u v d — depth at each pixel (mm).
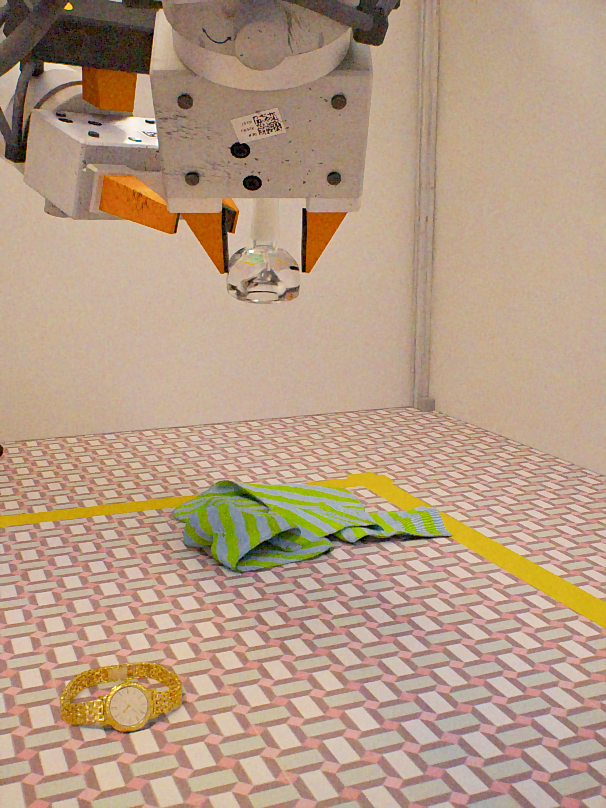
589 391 1031
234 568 746
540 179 1082
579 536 834
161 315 1205
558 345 1075
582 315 1033
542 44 1060
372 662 603
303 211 454
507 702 555
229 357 1251
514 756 501
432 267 1320
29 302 1140
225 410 1263
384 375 1346
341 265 1288
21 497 943
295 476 1017
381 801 463
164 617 669
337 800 463
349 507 905
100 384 1192
